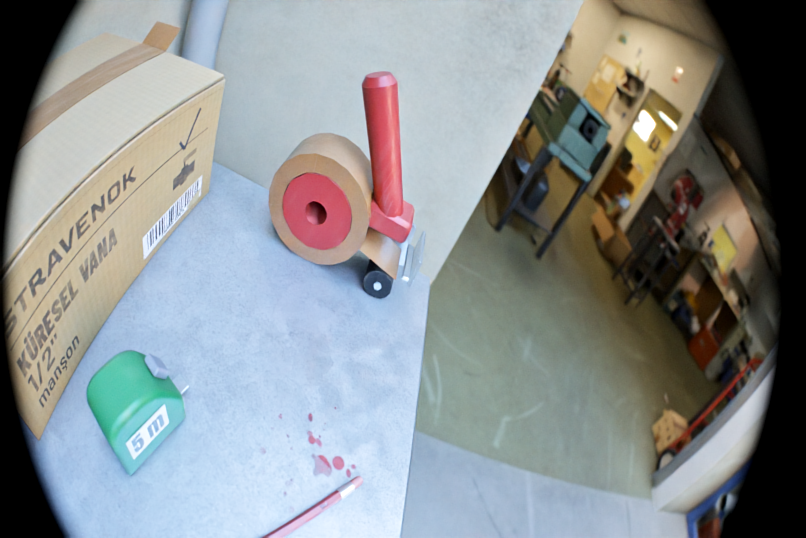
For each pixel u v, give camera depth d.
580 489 1.474
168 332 0.271
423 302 0.440
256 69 0.643
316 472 0.265
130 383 0.171
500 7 0.519
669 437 1.864
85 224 0.178
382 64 0.615
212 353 0.283
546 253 2.828
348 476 0.274
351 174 0.335
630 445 1.847
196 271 0.322
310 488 0.254
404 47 0.592
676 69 3.221
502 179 3.365
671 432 1.863
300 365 0.318
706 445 1.365
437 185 0.732
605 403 1.987
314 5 0.563
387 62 0.612
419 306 0.433
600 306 2.775
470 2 0.525
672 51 3.314
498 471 1.374
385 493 0.278
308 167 0.337
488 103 0.623
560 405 1.787
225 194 0.402
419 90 0.632
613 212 4.198
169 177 0.285
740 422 1.142
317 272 0.395
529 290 2.339
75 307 0.187
